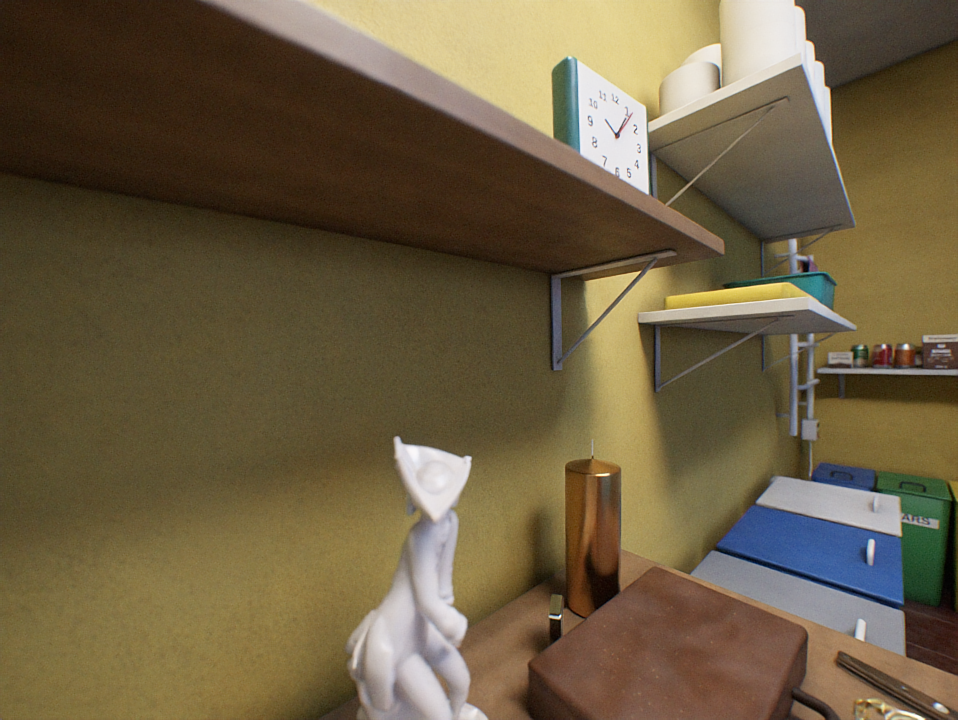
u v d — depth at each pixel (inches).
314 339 12.90
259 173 8.75
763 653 12.36
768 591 29.31
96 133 6.84
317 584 12.95
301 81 5.83
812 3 53.64
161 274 10.13
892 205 66.64
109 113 6.31
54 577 8.71
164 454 10.19
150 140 7.18
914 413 65.51
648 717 10.31
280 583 12.16
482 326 17.98
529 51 20.13
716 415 40.55
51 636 8.65
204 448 10.82
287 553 12.32
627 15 27.49
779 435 63.18
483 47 17.91
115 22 4.57
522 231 13.64
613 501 16.99
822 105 31.72
